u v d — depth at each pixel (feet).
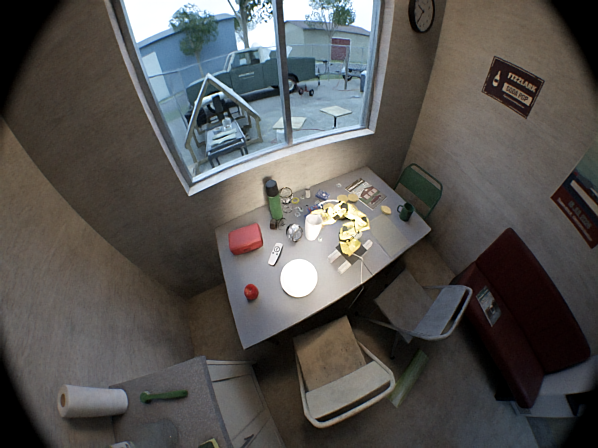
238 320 2.551
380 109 3.687
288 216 3.775
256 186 3.662
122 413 1.048
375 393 3.441
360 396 1.795
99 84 0.995
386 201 3.955
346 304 4.929
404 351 3.971
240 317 2.581
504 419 1.935
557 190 1.452
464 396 2.837
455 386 3.085
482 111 2.605
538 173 1.812
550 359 1.401
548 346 1.537
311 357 2.981
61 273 1.122
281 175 3.795
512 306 2.670
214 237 3.992
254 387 3.094
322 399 1.978
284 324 2.519
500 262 2.989
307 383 2.699
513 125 2.025
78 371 0.873
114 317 1.964
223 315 4.805
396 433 2.733
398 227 3.494
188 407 1.342
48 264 0.921
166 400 1.338
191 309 4.867
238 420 1.834
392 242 3.273
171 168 2.426
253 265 3.125
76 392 0.599
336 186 4.298
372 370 2.216
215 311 4.868
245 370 3.109
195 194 2.992
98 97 1.080
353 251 2.943
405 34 2.363
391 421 2.946
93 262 1.848
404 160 5.799
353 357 2.929
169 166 2.384
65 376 0.658
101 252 2.110
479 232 3.837
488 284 3.338
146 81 1.527
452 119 3.481
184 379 1.533
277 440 2.452
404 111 4.056
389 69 2.937
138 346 2.255
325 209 2.676
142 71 1.400
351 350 3.010
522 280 2.412
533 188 2.020
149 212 2.643
